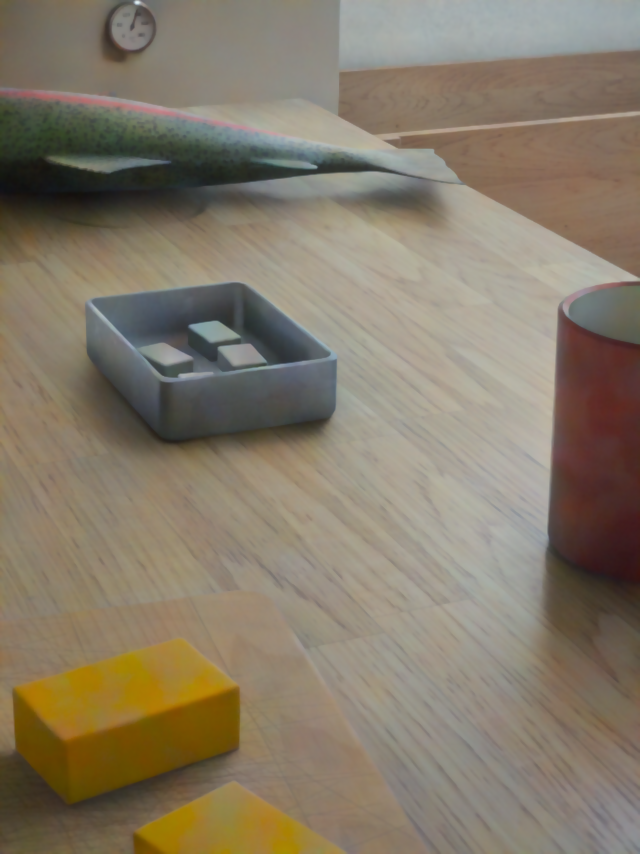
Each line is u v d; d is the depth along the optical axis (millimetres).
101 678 545
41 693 537
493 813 554
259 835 474
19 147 1112
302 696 580
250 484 770
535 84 3445
